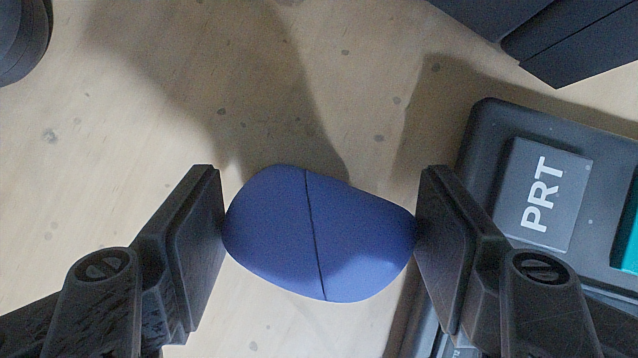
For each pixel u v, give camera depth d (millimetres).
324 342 148
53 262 147
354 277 89
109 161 147
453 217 82
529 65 137
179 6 148
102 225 147
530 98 150
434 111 149
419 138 149
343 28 149
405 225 94
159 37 148
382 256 90
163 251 74
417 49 149
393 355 148
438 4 137
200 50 148
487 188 133
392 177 149
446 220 86
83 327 55
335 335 148
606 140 134
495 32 133
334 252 87
